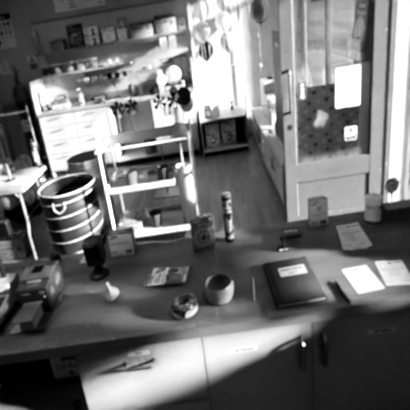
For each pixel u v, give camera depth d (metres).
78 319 1.529
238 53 6.300
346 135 3.320
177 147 6.322
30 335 1.487
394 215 1.820
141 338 1.400
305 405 1.539
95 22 6.241
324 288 1.474
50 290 1.590
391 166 3.498
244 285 1.562
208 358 1.455
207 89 6.625
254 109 6.412
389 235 1.721
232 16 6.255
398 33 3.130
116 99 6.267
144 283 1.655
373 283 1.457
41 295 1.564
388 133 3.352
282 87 3.162
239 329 1.394
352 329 1.421
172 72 4.701
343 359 1.466
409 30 3.182
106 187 3.717
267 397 1.522
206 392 1.509
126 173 3.849
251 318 1.390
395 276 1.473
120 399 1.513
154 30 6.294
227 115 6.170
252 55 6.456
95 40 6.163
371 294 1.407
